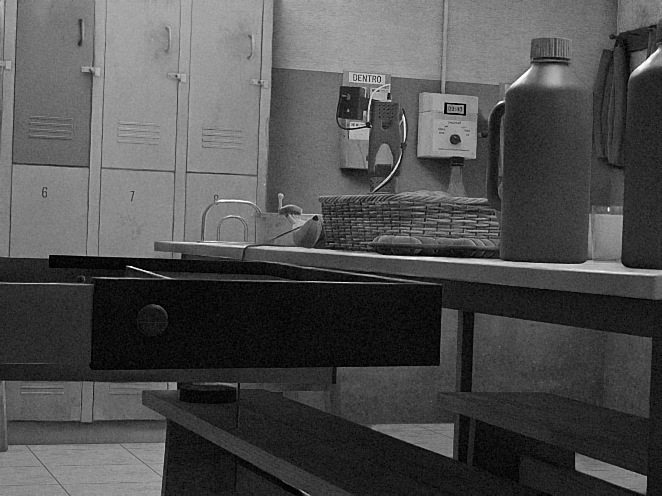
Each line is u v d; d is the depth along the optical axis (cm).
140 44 504.1
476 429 293.3
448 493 185.6
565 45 172.2
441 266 164.4
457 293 173.0
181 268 98.9
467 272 157.7
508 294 160.0
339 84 574.7
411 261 172.9
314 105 571.3
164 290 56.9
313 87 571.0
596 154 615.4
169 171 510.8
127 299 56.2
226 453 282.2
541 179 169.1
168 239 509.0
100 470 448.9
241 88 517.0
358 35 577.0
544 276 140.7
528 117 169.8
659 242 150.2
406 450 221.9
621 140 596.9
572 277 135.4
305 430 240.6
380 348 61.5
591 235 219.2
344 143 570.8
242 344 58.5
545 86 169.2
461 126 577.9
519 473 296.2
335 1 573.4
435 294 62.7
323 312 60.2
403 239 191.5
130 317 56.3
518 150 170.7
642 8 598.7
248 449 224.4
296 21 568.0
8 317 54.3
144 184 505.7
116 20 501.0
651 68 151.5
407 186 585.7
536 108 169.3
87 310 55.7
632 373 597.4
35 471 442.9
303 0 568.8
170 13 507.5
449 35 590.7
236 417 254.6
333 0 573.1
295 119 568.7
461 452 327.7
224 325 58.1
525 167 170.0
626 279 126.2
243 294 58.5
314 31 570.6
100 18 499.1
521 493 187.4
